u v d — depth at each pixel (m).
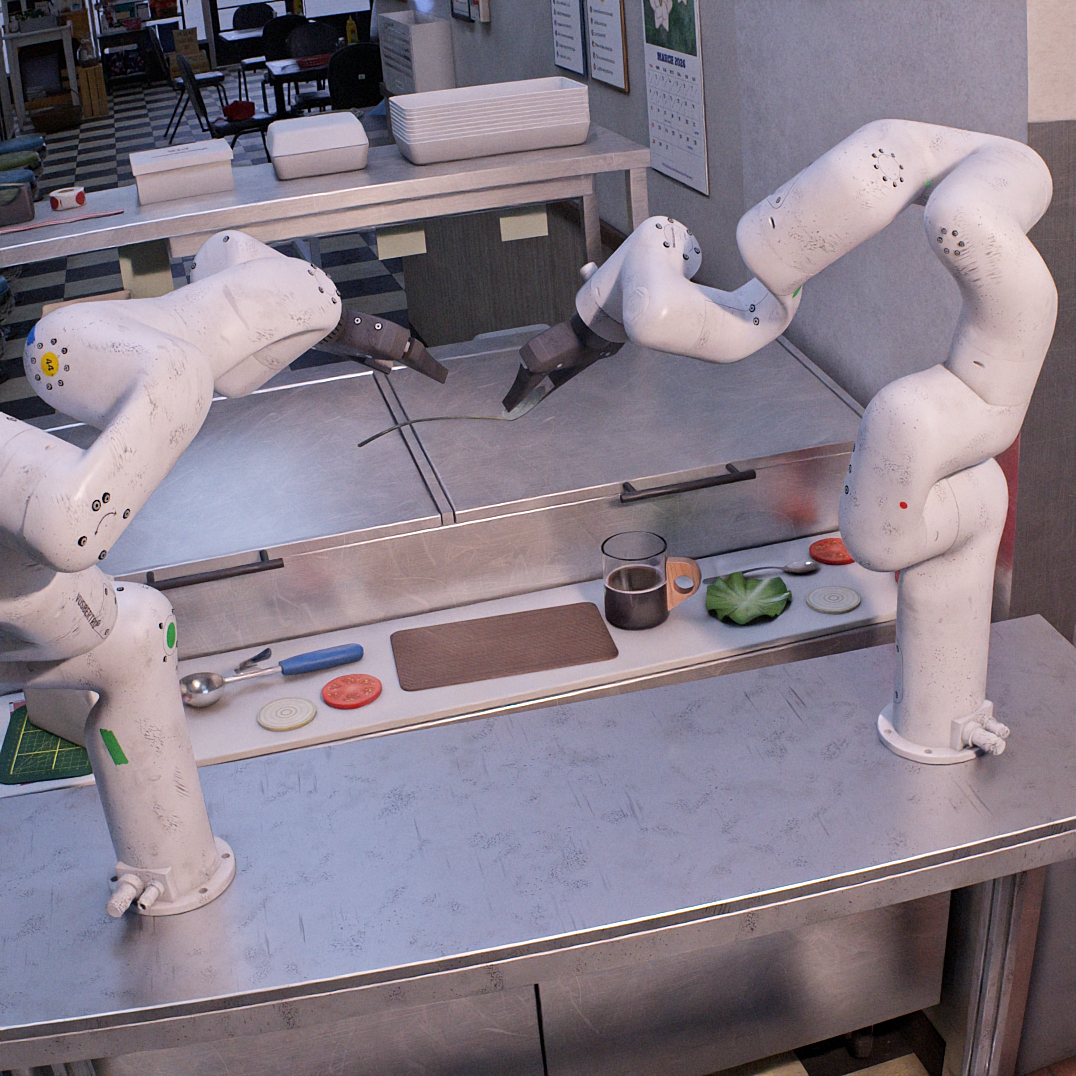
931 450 1.274
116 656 1.255
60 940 1.335
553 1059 1.984
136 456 1.016
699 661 1.777
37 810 1.532
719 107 2.403
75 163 10.763
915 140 1.312
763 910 1.344
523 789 1.511
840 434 2.009
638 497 1.889
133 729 1.291
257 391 2.226
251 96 13.015
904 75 1.794
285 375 2.278
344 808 1.504
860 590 1.884
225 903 1.375
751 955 2.002
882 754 1.511
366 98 8.136
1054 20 1.511
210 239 1.348
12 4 14.096
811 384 2.146
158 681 1.287
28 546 0.990
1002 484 1.398
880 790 1.455
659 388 2.157
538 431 2.059
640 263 1.487
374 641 1.865
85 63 12.885
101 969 1.296
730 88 2.341
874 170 1.261
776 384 2.151
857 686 1.633
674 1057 2.046
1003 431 1.309
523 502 1.898
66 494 0.976
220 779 1.566
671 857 1.391
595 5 2.881
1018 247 1.184
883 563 1.366
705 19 2.375
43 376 1.057
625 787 1.500
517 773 1.538
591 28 2.935
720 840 1.408
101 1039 1.254
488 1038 1.936
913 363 1.944
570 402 2.132
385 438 2.066
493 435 2.055
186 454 2.060
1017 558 1.785
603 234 3.114
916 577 1.442
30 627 1.113
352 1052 1.885
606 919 1.318
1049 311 1.232
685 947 1.343
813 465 1.996
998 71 1.585
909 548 1.347
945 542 1.375
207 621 1.851
